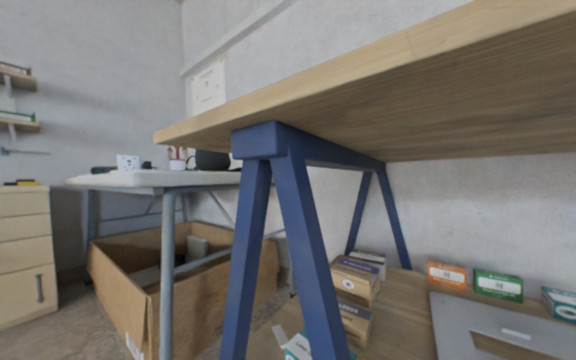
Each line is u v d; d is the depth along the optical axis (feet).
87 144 3.463
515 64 0.280
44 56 3.068
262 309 2.516
